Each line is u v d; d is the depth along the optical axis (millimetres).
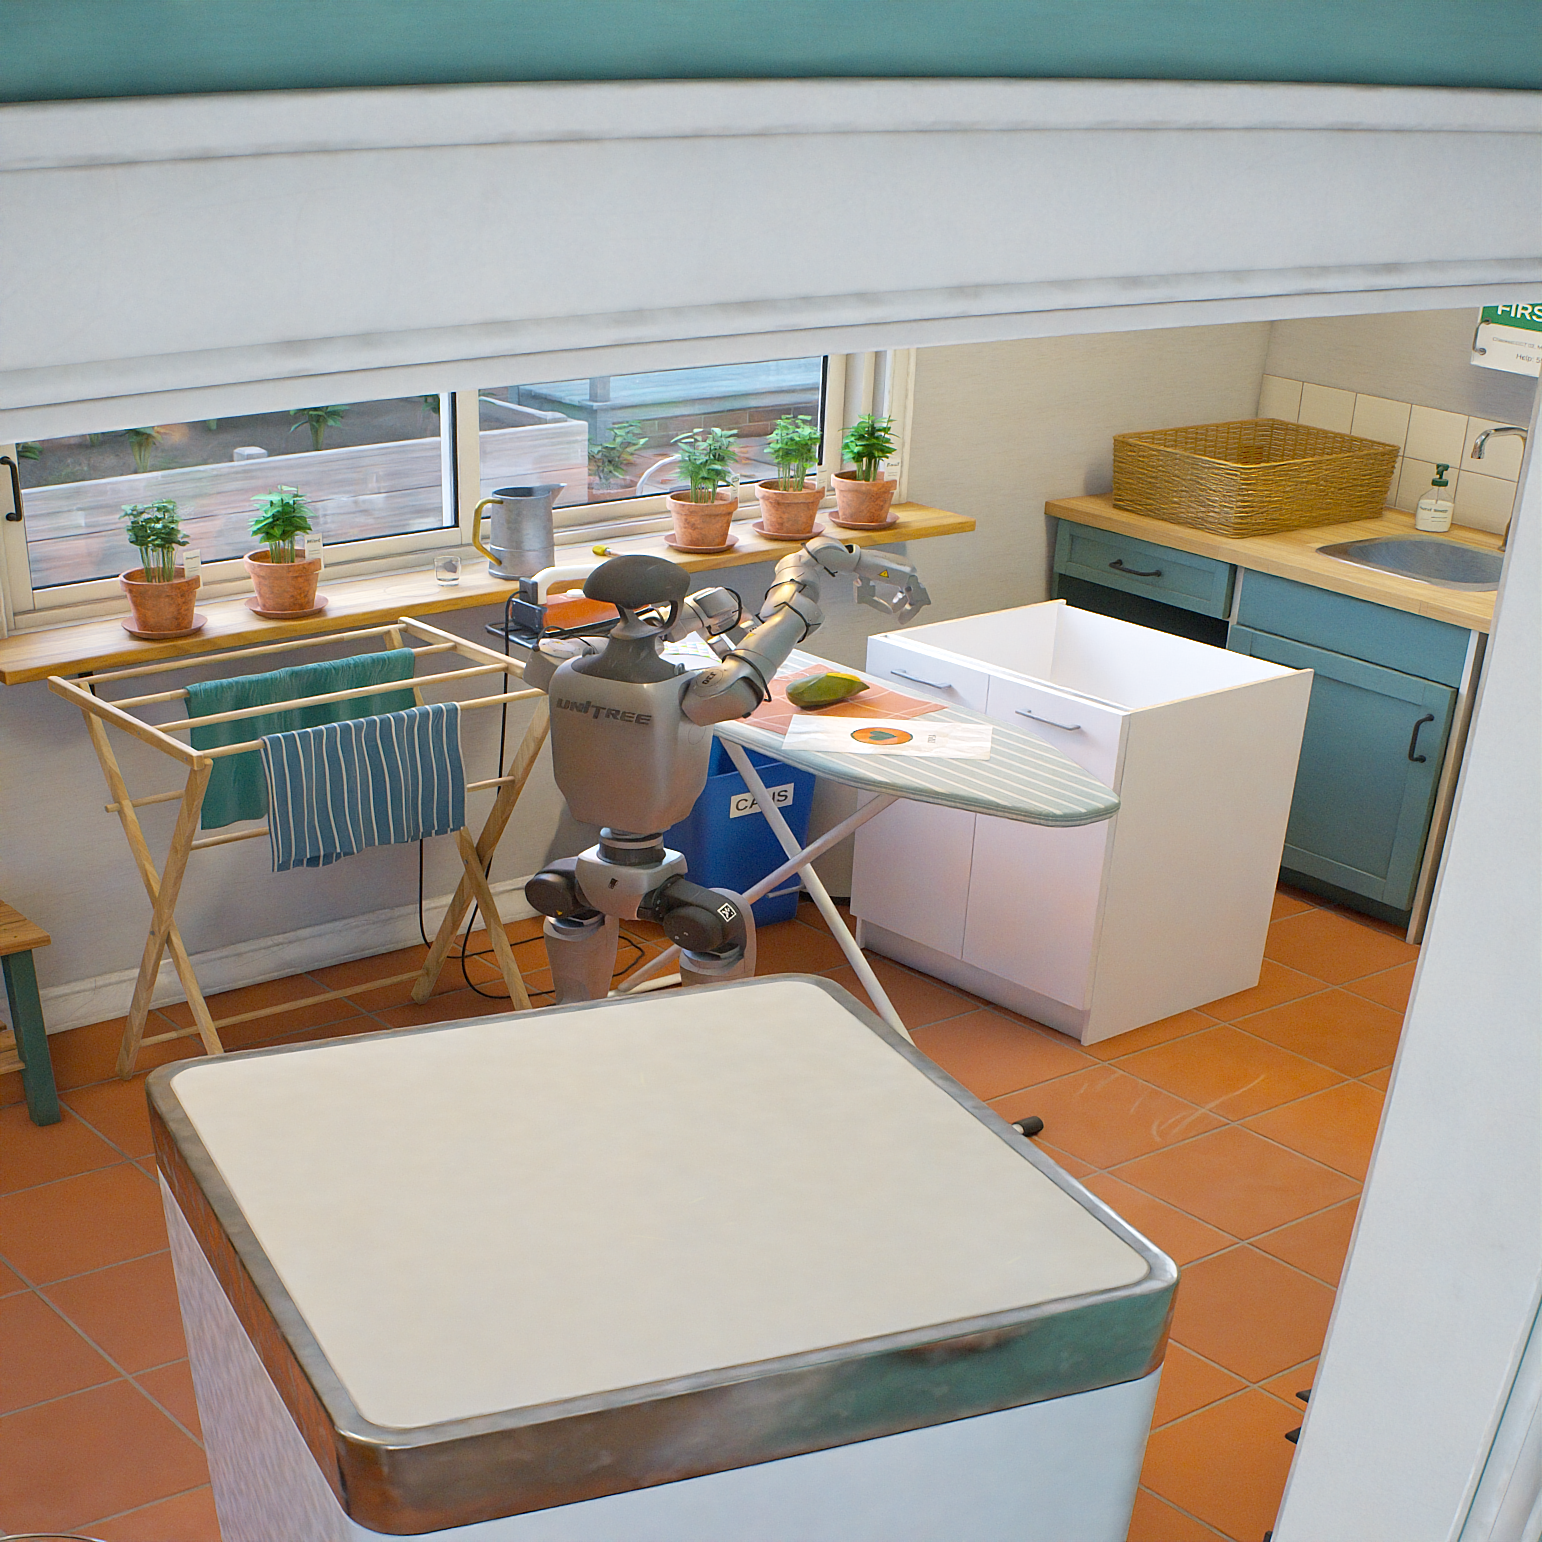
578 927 3595
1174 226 722
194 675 4148
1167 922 4361
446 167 569
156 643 3860
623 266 614
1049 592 5315
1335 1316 1467
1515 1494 1431
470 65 573
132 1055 4095
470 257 586
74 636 3893
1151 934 4348
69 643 3855
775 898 4834
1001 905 4385
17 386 533
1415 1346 1402
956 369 4814
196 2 523
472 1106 2306
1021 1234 2108
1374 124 748
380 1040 2433
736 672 3209
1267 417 5395
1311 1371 3418
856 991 4591
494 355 607
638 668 3232
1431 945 1284
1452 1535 1437
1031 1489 2117
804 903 4990
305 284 564
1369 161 758
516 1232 2090
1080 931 4257
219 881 4405
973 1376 1994
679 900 3438
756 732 3671
